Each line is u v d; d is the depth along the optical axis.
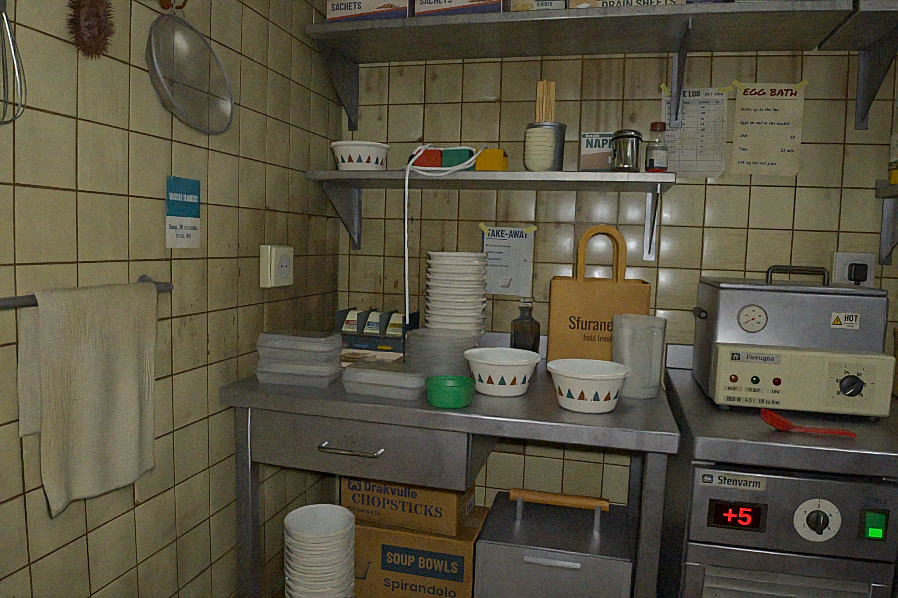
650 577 1.018
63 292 0.756
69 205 0.835
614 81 1.490
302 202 1.487
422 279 1.649
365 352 1.401
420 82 1.611
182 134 1.054
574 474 1.587
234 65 1.186
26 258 0.773
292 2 1.380
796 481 0.947
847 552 0.934
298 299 1.494
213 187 1.148
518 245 1.574
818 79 1.375
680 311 1.492
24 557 0.784
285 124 1.388
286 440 1.162
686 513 1.022
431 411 1.057
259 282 1.322
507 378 1.146
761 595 0.988
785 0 1.155
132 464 0.869
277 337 1.407
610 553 1.089
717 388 1.095
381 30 1.370
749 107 1.413
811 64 1.376
